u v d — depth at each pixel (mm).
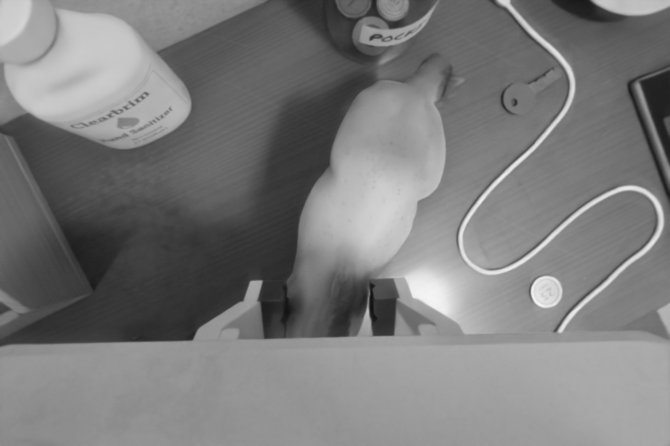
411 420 80
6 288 199
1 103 264
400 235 165
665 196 289
